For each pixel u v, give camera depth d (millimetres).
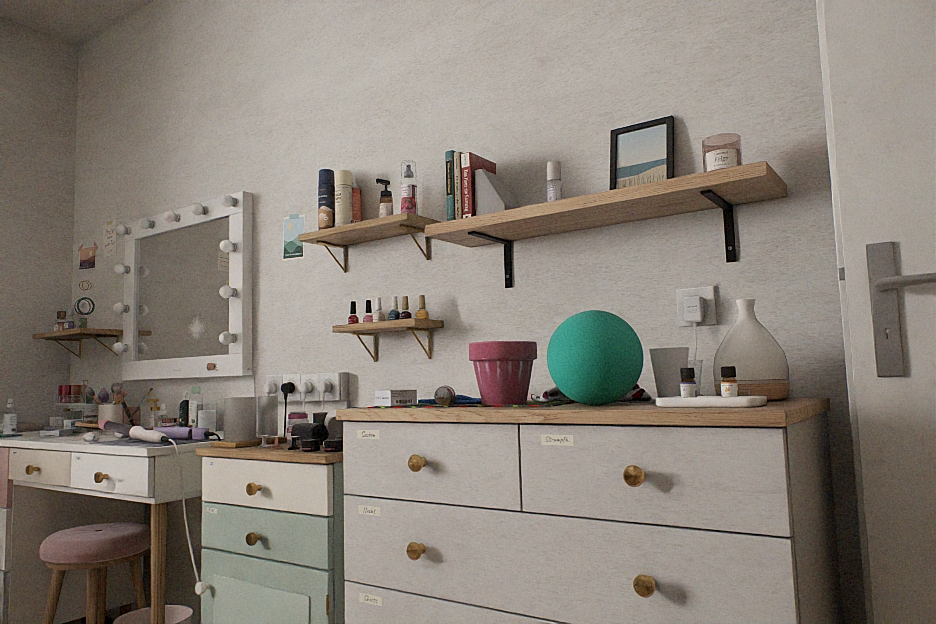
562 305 1702
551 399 1456
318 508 1522
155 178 2788
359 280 2102
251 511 1649
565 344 1245
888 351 1136
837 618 1243
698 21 1553
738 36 1500
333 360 2144
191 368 2489
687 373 1156
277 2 2415
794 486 1014
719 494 1033
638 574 1095
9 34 2992
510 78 1834
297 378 2165
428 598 1327
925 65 1138
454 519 1304
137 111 2901
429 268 1949
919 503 1104
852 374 1192
